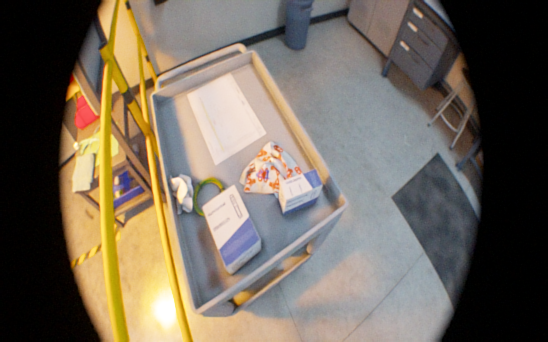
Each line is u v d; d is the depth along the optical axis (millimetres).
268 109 1004
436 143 1958
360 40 2751
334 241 1502
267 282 1186
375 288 1354
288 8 2231
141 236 1474
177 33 2013
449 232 1521
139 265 1379
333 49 2606
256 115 985
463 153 1918
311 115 2061
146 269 1371
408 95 2270
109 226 483
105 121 638
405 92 2291
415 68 1947
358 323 1257
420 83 1949
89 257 1367
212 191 800
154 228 1507
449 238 1498
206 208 651
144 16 1726
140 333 1184
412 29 1824
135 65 1965
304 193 679
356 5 2648
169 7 1807
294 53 2531
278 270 1217
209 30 2184
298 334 1232
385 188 1708
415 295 1322
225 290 645
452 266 1392
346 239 1510
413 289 1342
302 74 2347
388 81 2364
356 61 2510
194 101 1019
